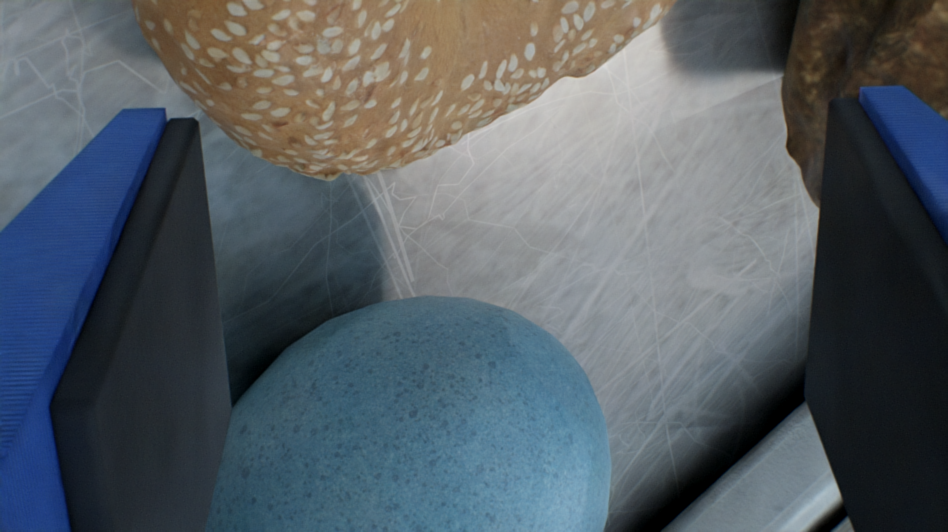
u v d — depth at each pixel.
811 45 0.259
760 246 0.322
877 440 0.086
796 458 0.362
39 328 0.071
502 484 0.214
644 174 0.279
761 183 0.306
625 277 0.298
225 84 0.174
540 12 0.201
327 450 0.215
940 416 0.074
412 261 0.255
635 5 0.207
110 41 0.190
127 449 0.074
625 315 0.308
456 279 0.266
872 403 0.087
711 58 0.268
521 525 0.216
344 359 0.223
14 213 0.198
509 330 0.228
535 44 0.203
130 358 0.075
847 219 0.091
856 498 0.091
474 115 0.205
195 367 0.092
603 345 0.310
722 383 0.354
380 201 0.240
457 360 0.220
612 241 0.287
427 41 0.186
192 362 0.091
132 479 0.075
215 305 0.100
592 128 0.261
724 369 0.350
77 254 0.077
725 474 0.369
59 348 0.070
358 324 0.230
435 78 0.192
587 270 0.289
